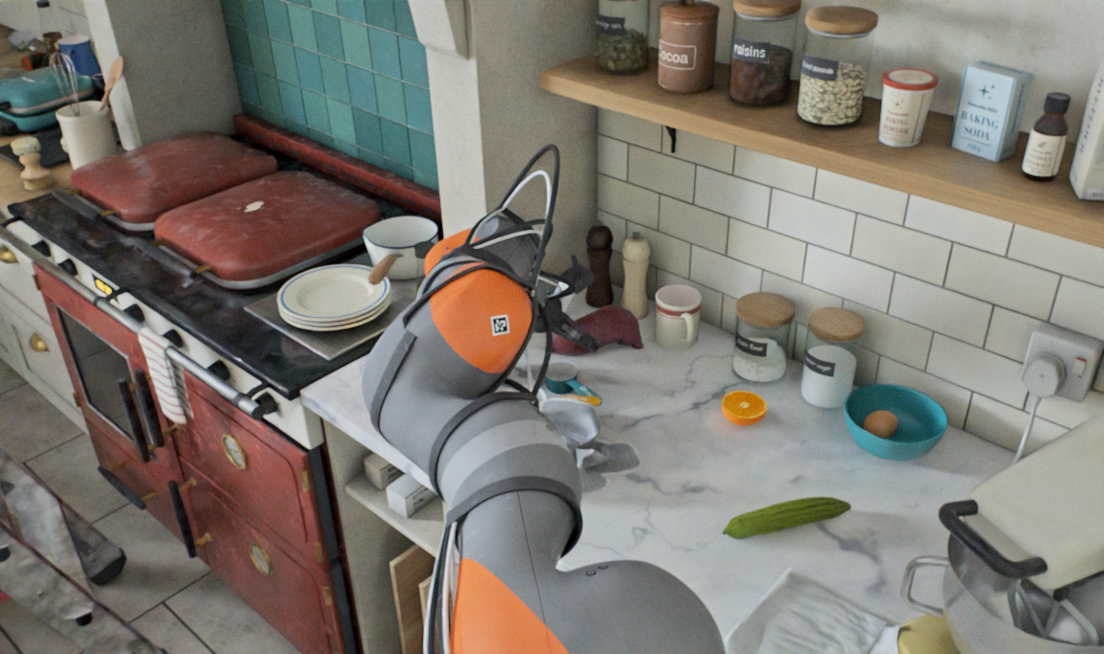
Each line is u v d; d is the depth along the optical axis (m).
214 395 1.933
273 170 2.369
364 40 2.212
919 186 1.217
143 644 2.205
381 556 1.981
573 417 1.556
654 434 1.570
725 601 1.279
